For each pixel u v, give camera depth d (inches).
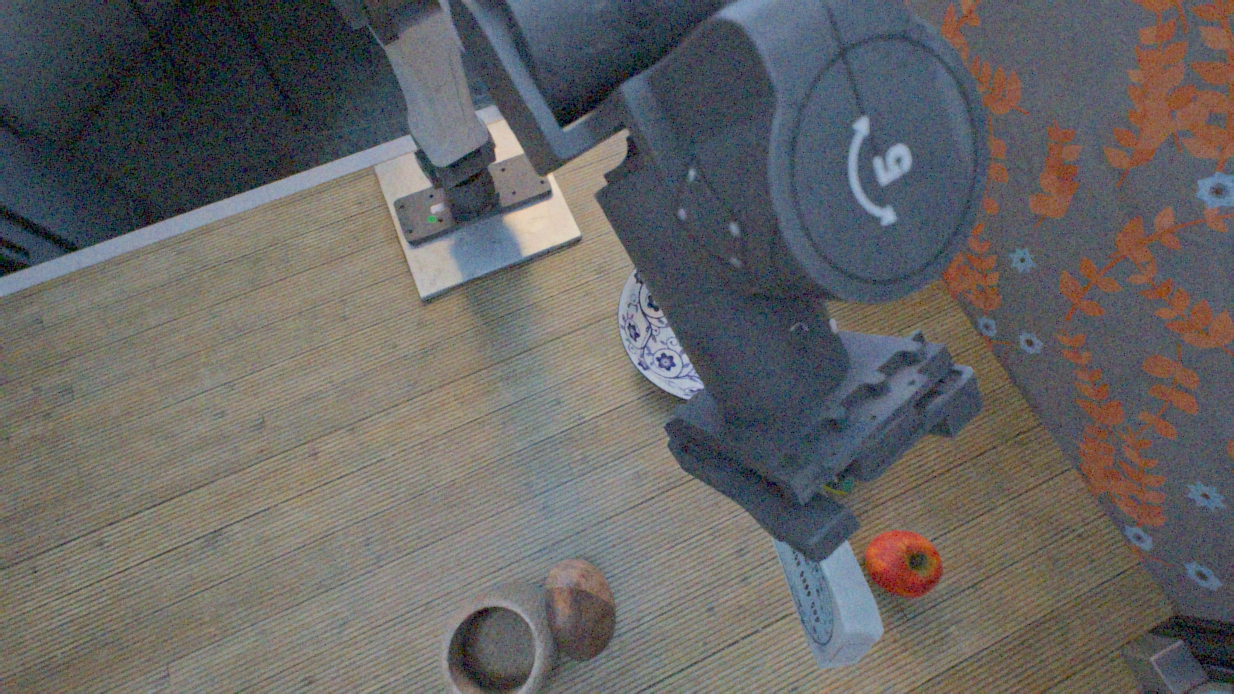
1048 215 19.92
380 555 22.41
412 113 19.87
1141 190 16.78
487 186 25.77
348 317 25.89
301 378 24.91
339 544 22.56
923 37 4.17
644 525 22.75
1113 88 16.39
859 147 4.14
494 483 23.34
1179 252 16.50
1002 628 21.43
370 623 21.58
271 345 25.45
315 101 70.56
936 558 20.11
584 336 25.53
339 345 25.43
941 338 25.42
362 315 25.92
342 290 26.36
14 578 22.18
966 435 23.93
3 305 26.18
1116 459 21.34
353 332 25.64
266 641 21.39
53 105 65.56
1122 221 17.65
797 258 4.13
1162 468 19.73
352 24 12.96
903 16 4.08
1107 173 17.49
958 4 19.90
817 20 3.85
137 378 24.95
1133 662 20.64
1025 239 21.20
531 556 22.37
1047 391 23.12
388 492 23.23
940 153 4.42
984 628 21.43
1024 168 20.06
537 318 25.83
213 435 24.07
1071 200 18.92
